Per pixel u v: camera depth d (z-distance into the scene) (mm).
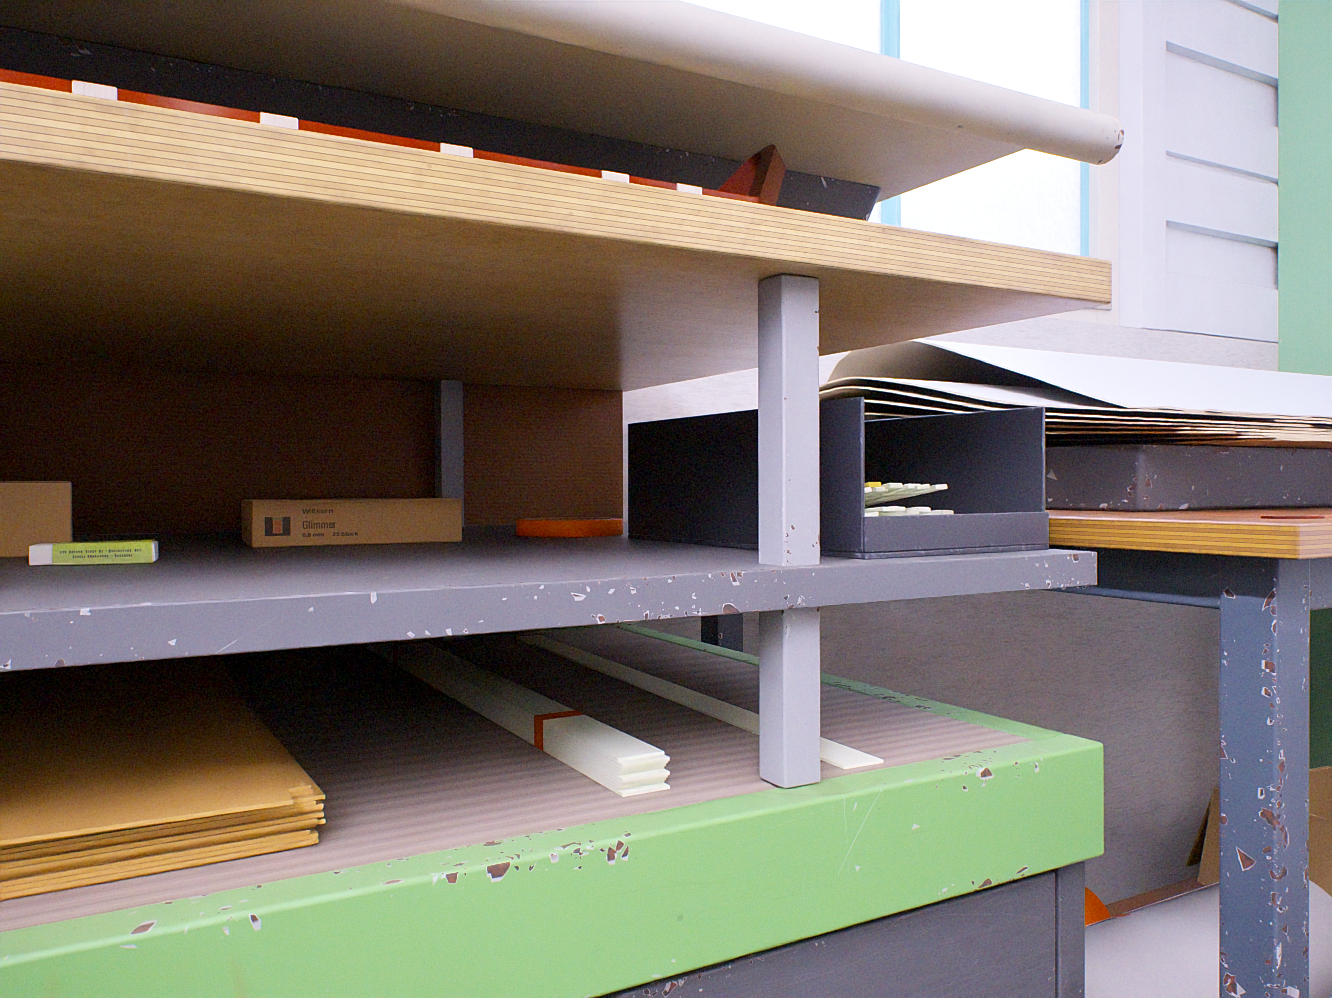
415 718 751
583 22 461
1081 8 1887
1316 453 1009
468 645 1094
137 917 403
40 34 520
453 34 525
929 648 1614
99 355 903
